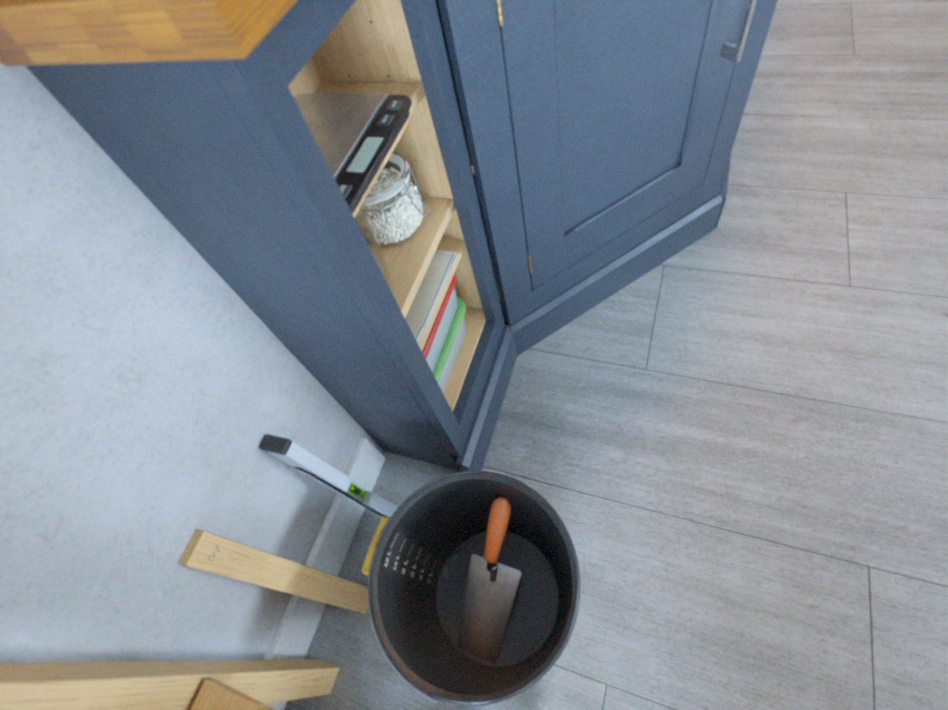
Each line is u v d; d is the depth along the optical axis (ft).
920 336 3.342
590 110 2.576
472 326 3.325
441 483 2.563
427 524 2.755
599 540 3.063
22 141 1.284
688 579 2.868
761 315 3.641
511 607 2.807
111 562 1.743
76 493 1.584
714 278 3.878
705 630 2.728
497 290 3.443
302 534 2.855
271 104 1.167
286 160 1.254
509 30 2.002
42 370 1.428
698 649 2.690
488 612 2.848
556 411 3.553
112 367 1.625
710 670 2.633
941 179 3.960
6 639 1.456
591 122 2.639
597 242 3.416
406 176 2.191
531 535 2.980
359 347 2.136
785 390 3.326
